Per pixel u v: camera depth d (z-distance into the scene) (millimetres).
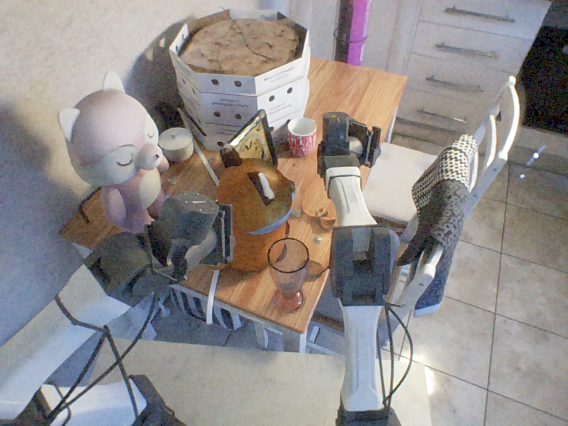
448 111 2129
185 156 1188
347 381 699
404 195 1442
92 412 600
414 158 1567
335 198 749
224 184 849
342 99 1407
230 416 828
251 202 817
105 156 782
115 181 825
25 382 458
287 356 906
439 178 1005
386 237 634
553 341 1598
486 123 1385
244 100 1078
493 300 1714
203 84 1066
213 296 923
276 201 830
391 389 669
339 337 1617
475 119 2102
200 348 919
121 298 483
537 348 1581
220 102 1096
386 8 1882
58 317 462
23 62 849
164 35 1238
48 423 485
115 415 655
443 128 2277
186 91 1173
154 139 878
